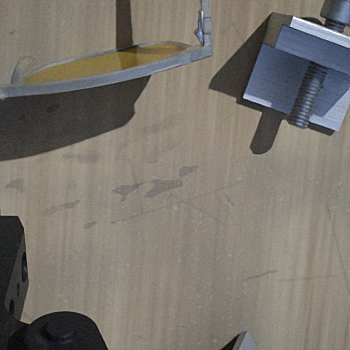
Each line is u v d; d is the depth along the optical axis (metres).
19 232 0.185
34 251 0.352
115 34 0.338
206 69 0.344
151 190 0.352
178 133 0.348
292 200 0.358
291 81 0.344
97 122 0.344
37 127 0.342
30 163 0.345
